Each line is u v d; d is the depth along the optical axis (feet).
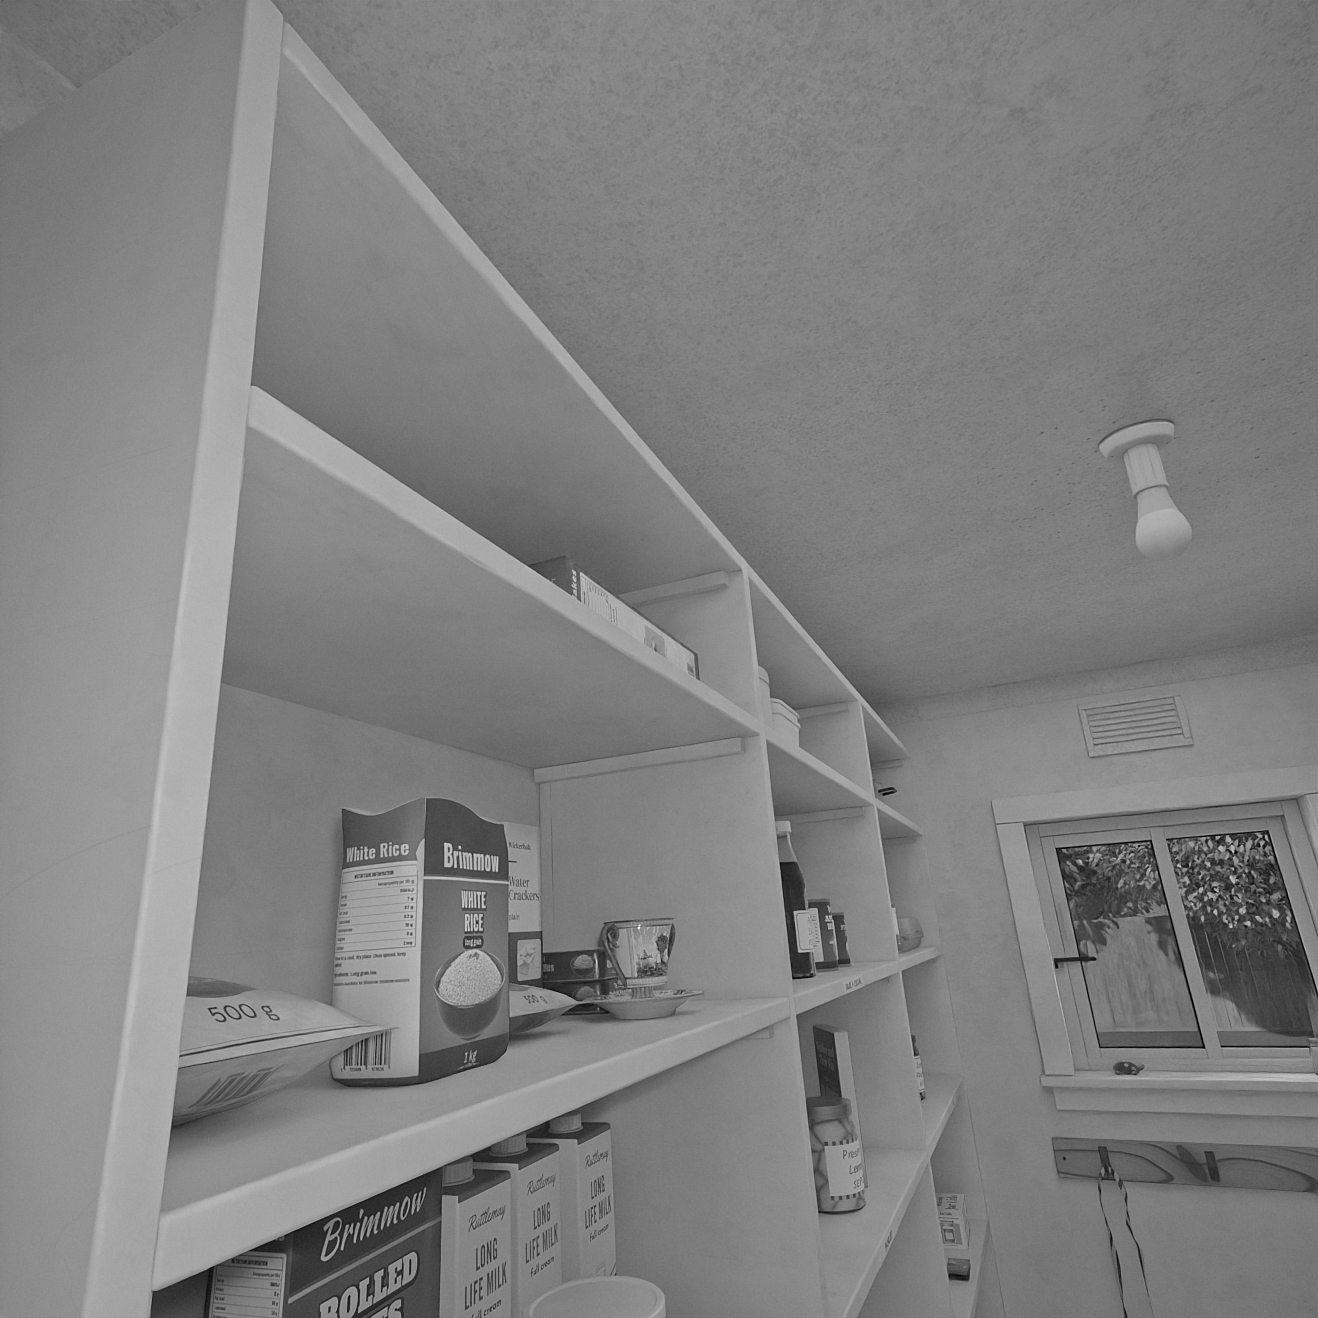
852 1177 3.786
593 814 3.369
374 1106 1.348
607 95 2.004
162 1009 0.876
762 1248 2.714
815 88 2.022
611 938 2.520
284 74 1.387
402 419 2.283
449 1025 1.610
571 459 2.524
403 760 2.763
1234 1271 5.907
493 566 1.629
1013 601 5.417
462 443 2.408
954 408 3.317
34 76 1.869
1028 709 7.375
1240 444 3.736
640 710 2.694
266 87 1.291
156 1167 0.844
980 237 2.496
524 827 2.791
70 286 1.287
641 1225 2.883
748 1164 2.795
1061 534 4.498
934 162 2.240
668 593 3.435
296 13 1.796
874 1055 4.922
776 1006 2.733
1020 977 6.868
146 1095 0.846
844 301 2.708
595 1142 2.739
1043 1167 6.484
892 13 1.873
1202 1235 6.020
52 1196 0.820
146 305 1.186
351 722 2.577
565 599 1.885
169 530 1.029
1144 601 5.579
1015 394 3.257
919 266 2.587
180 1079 1.097
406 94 1.973
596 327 2.746
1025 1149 6.558
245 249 1.184
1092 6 1.893
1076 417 3.439
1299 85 2.116
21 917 0.948
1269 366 3.205
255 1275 1.689
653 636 2.781
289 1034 1.242
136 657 0.989
